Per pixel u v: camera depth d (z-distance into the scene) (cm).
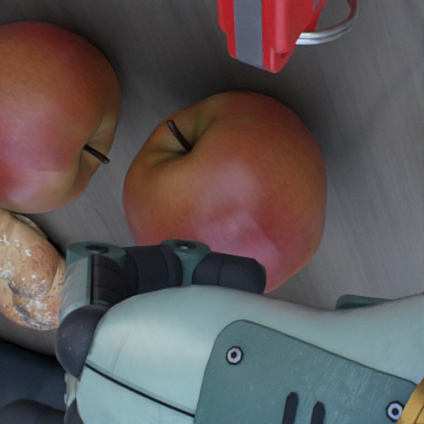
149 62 42.6
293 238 37.8
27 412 26.8
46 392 71.0
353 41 36.2
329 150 41.4
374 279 46.9
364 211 43.4
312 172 38.1
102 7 41.4
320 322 20.3
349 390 19.1
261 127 37.3
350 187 42.6
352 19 31.0
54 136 39.7
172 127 38.5
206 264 28.0
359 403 19.0
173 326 21.3
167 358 21.1
